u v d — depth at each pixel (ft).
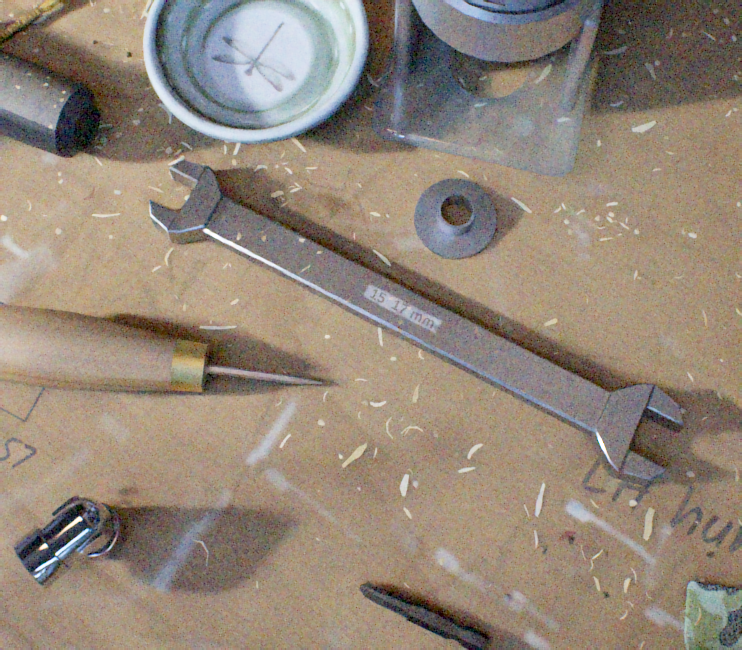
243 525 1.276
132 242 1.407
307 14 1.494
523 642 1.227
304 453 1.306
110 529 1.217
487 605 1.242
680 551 1.263
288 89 1.455
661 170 1.443
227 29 1.489
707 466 1.299
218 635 1.231
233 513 1.281
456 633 1.213
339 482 1.294
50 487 1.292
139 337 1.285
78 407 1.328
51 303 1.377
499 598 1.245
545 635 1.230
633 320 1.366
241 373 1.314
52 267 1.395
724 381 1.337
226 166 1.447
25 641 1.229
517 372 1.309
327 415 1.323
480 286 1.384
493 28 1.215
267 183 1.437
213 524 1.276
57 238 1.409
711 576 1.253
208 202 1.386
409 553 1.263
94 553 1.231
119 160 1.450
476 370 1.313
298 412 1.325
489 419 1.321
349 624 1.235
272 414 1.324
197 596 1.247
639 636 1.229
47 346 1.256
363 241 1.407
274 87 1.456
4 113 1.382
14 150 1.456
